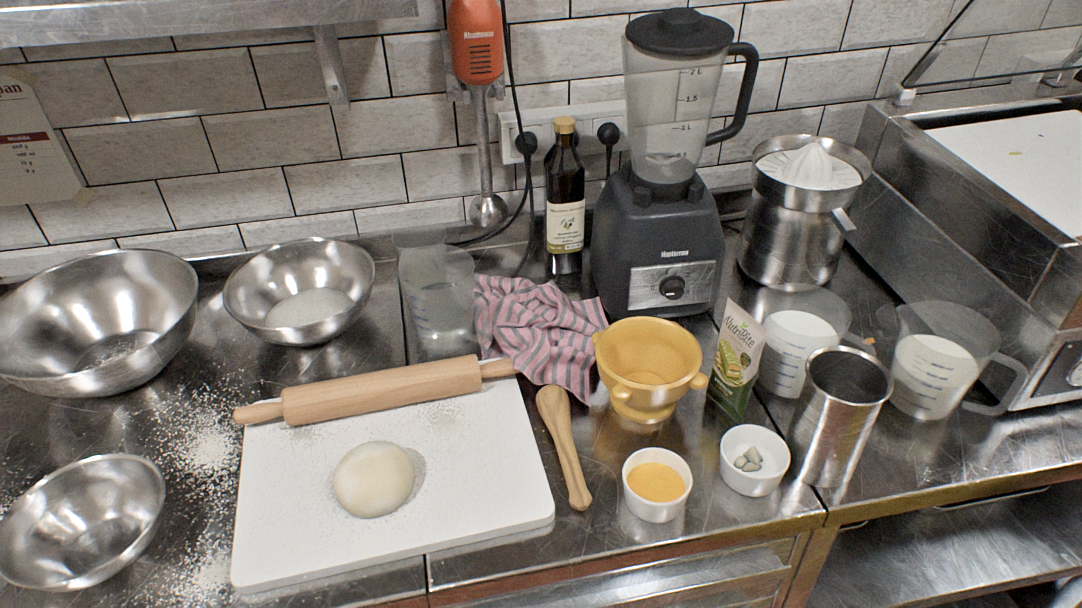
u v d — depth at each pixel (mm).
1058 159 1121
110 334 1210
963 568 1274
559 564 880
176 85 1106
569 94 1253
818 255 1215
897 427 1035
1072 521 1343
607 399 1085
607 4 1162
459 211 1352
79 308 1197
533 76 1213
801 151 1183
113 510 942
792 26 1254
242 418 999
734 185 1443
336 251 1265
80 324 1192
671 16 977
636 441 1022
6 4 773
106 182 1182
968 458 992
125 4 782
